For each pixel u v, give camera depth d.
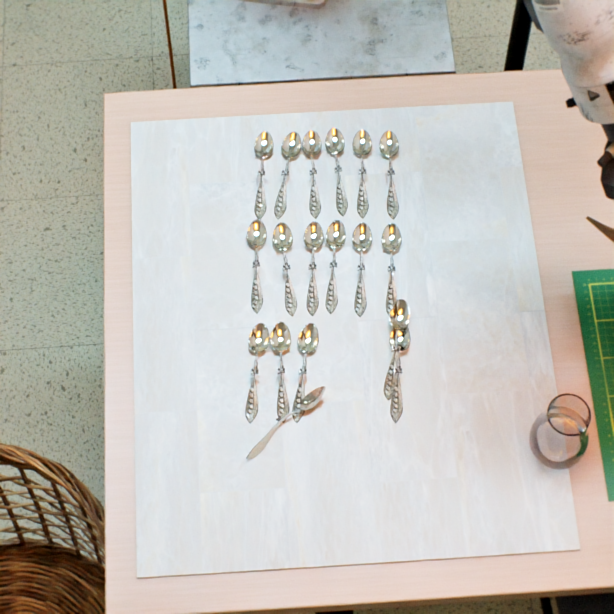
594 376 1.760
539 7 1.329
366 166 1.891
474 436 1.726
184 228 1.851
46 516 2.446
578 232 1.850
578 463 1.713
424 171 1.887
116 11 2.908
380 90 1.946
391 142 1.904
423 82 1.952
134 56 2.860
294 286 1.814
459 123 1.919
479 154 1.898
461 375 1.760
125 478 1.707
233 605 1.640
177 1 2.919
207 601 1.642
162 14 2.904
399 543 1.668
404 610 2.373
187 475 1.706
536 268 1.824
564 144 1.908
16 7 2.914
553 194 1.875
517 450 1.718
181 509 1.687
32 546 2.374
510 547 1.666
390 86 1.949
